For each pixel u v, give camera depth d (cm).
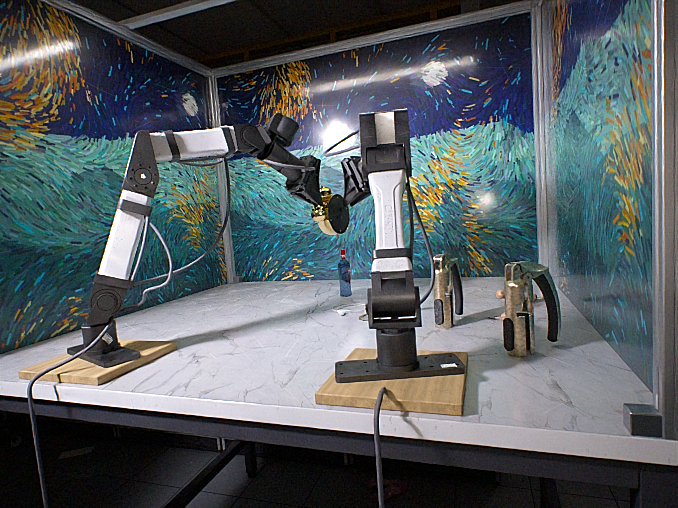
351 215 171.3
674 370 45.3
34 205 110.2
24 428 264.5
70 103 121.1
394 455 57.9
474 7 235.4
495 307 110.1
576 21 91.1
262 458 212.0
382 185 73.6
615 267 70.9
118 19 233.3
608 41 69.6
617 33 65.0
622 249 66.9
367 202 168.5
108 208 131.9
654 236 46.3
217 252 184.7
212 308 136.6
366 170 76.7
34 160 110.7
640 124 57.2
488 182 153.0
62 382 78.3
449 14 257.7
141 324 121.3
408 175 77.2
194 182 171.8
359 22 255.7
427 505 169.7
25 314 107.0
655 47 44.1
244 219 187.7
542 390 60.3
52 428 257.9
